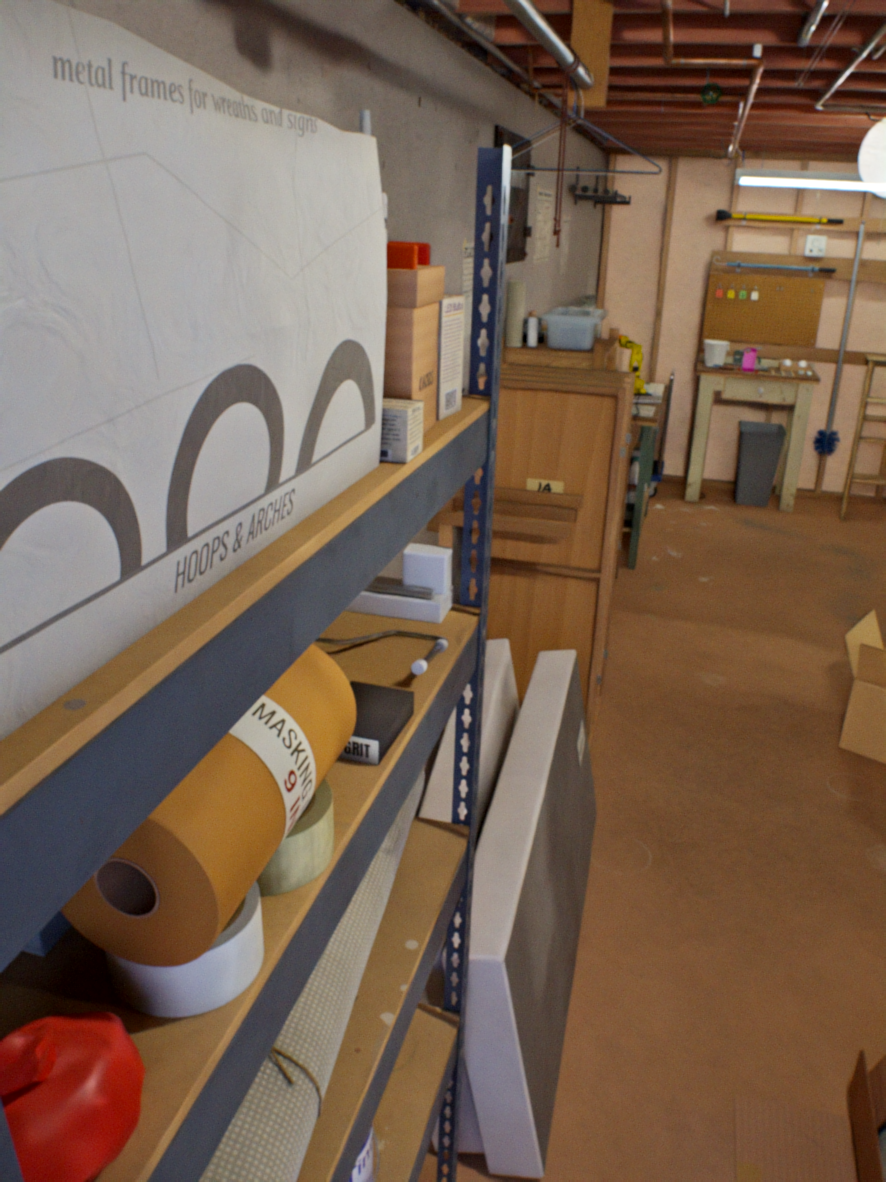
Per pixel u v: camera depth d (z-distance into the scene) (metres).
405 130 2.081
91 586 0.384
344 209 0.600
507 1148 1.697
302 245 0.540
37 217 0.323
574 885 2.302
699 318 6.190
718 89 2.689
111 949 0.533
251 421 0.490
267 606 0.521
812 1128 1.849
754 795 2.986
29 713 0.365
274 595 0.528
